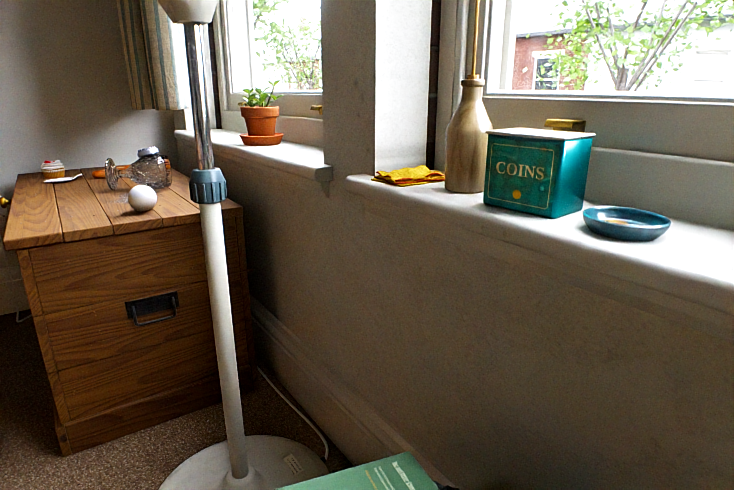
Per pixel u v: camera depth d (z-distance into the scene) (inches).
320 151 42.55
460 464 28.13
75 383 38.24
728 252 16.04
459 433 27.69
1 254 62.65
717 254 15.83
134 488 35.92
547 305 20.89
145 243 38.67
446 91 30.51
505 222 20.21
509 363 23.41
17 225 36.25
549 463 22.37
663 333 16.84
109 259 37.35
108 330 38.73
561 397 21.12
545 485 22.81
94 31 62.20
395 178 27.20
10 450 39.36
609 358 18.81
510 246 21.14
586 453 20.51
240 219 43.01
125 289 38.69
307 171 34.30
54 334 36.37
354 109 30.63
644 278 15.54
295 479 35.36
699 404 16.18
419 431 31.15
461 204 22.72
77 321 37.13
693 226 19.24
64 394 37.96
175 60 52.29
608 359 18.86
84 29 61.48
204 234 27.56
